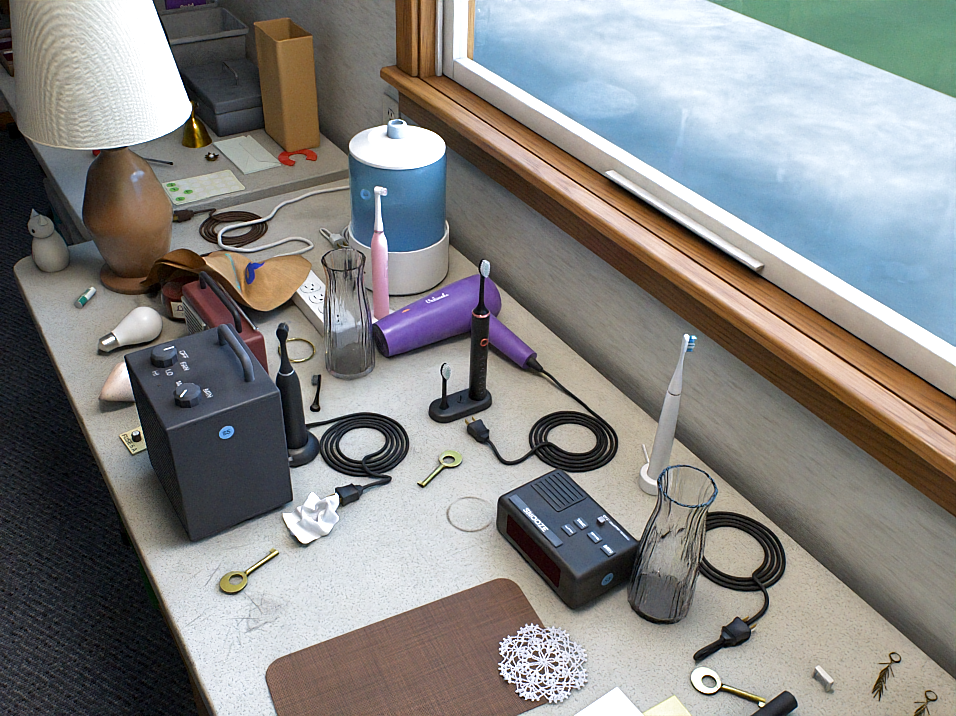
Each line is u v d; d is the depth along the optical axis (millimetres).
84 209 1585
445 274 1723
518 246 1667
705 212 1303
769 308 1193
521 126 1617
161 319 1542
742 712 1045
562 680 1067
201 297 1456
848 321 1147
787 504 1277
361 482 1308
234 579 1167
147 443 1271
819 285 1169
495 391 1478
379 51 1892
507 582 1176
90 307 1622
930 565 1099
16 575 2069
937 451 990
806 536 1264
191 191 1965
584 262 1509
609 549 1143
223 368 1175
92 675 1878
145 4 1403
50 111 1393
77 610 2001
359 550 1211
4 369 2638
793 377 1174
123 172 1547
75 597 2028
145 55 1410
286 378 1256
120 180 1545
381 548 1215
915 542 1108
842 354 1119
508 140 1569
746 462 1322
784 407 1224
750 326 1167
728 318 1197
